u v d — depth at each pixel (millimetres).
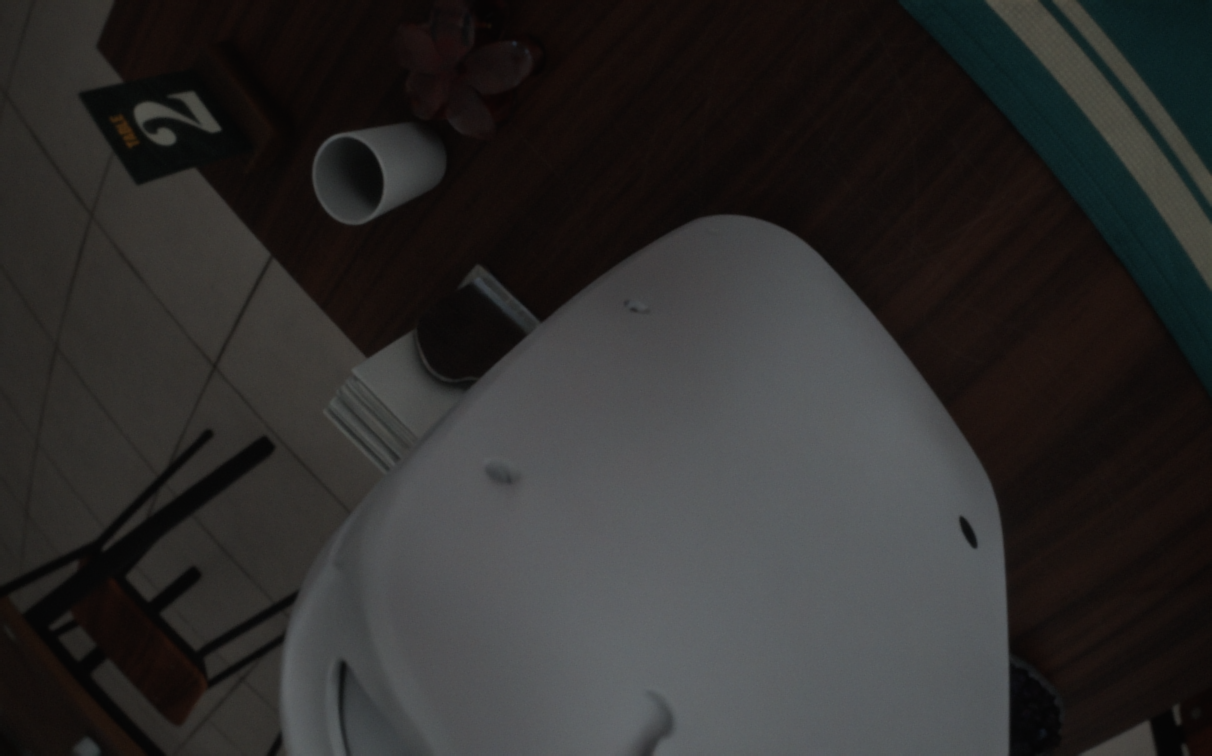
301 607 135
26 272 1823
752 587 168
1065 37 272
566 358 191
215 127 392
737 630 156
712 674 143
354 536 131
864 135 323
